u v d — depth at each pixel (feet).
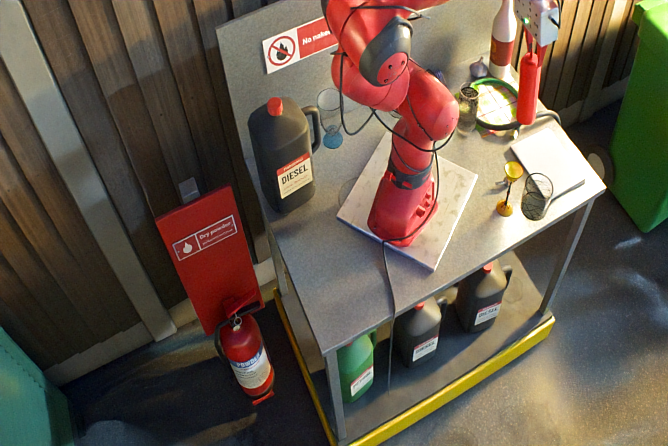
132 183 5.752
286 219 5.307
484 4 5.846
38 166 5.014
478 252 4.999
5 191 4.973
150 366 7.528
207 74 5.361
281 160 4.800
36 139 4.834
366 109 5.978
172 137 5.621
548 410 6.881
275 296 7.531
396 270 4.958
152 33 4.782
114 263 6.326
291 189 5.098
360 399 6.650
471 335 6.981
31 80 4.426
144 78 5.015
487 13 5.957
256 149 4.875
